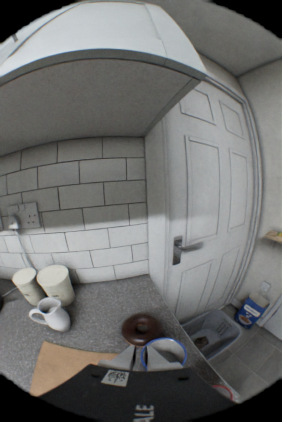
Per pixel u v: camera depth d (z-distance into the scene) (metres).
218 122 0.525
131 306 0.317
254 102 0.503
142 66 0.095
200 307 0.770
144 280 0.446
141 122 0.284
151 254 0.466
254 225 0.754
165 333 0.213
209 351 0.453
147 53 0.070
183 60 0.082
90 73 0.095
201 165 0.525
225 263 0.731
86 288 0.384
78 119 0.222
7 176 0.259
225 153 0.566
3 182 0.255
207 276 0.686
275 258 0.567
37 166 0.301
